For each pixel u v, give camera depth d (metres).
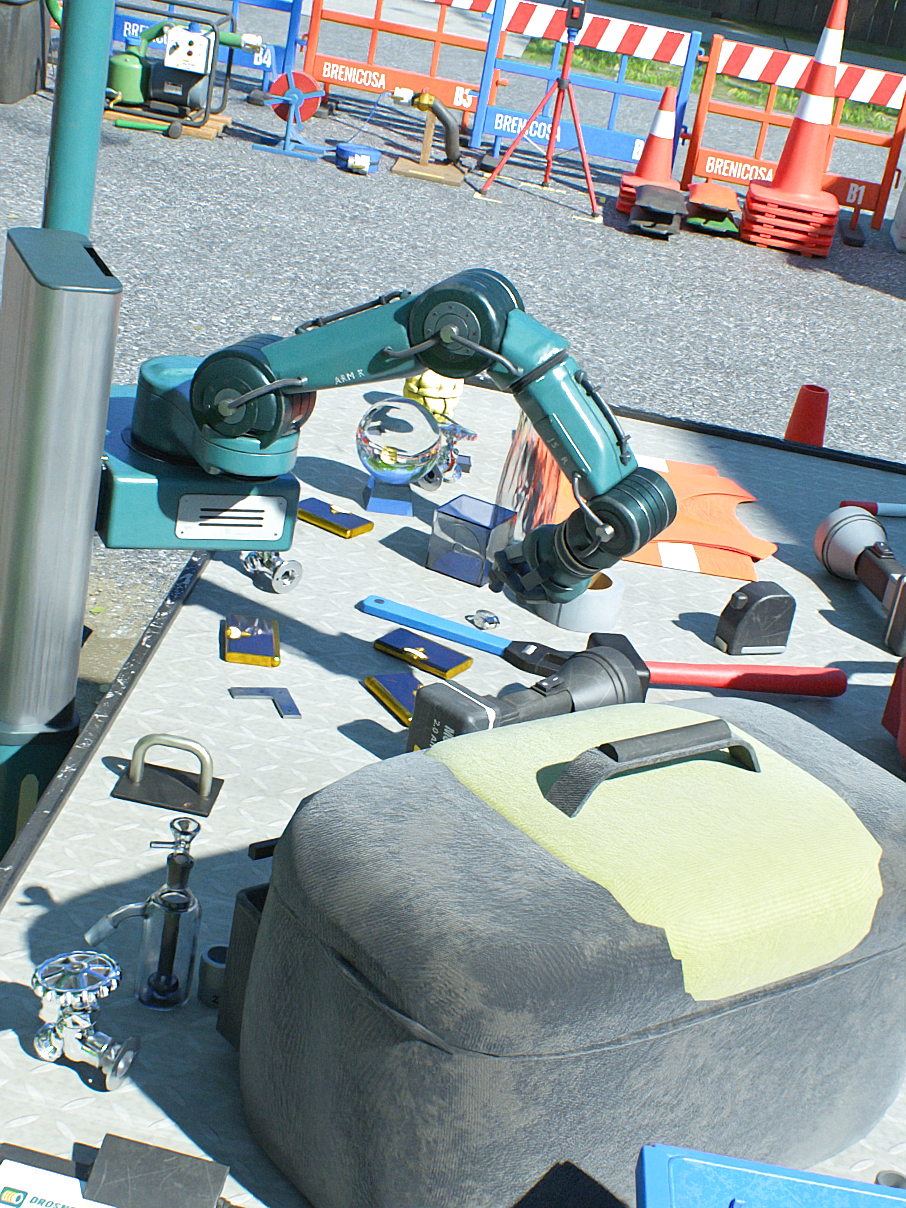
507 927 1.264
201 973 1.590
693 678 2.271
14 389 2.036
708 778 1.464
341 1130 1.327
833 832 1.430
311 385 1.939
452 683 1.985
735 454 3.117
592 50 14.162
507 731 1.497
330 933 1.323
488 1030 1.244
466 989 1.243
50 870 1.731
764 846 1.390
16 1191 1.360
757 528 2.829
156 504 2.064
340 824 1.352
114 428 2.160
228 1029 1.529
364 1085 1.303
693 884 1.335
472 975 1.243
